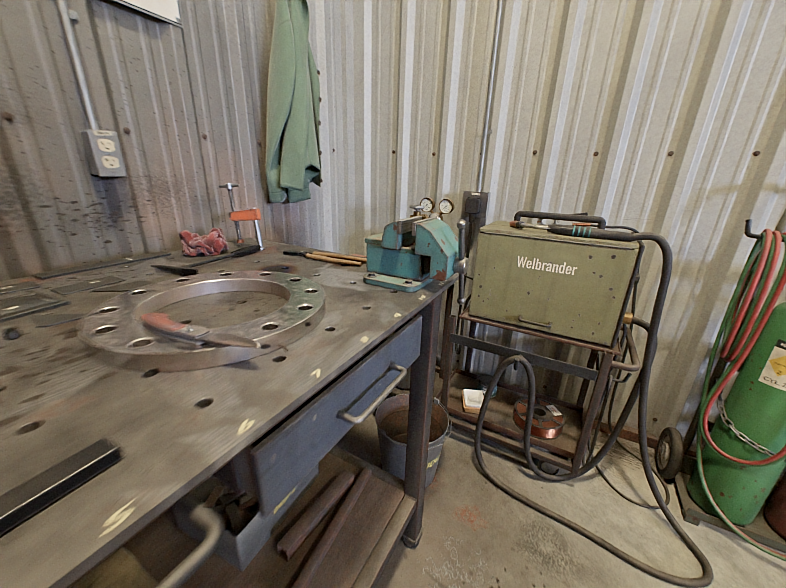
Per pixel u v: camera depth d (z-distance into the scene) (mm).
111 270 748
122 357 385
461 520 1151
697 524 1154
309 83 1205
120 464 269
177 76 990
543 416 1377
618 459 1421
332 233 1756
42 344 441
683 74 1120
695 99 1117
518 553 1056
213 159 1154
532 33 1287
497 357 1756
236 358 411
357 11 1559
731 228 1174
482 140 1443
